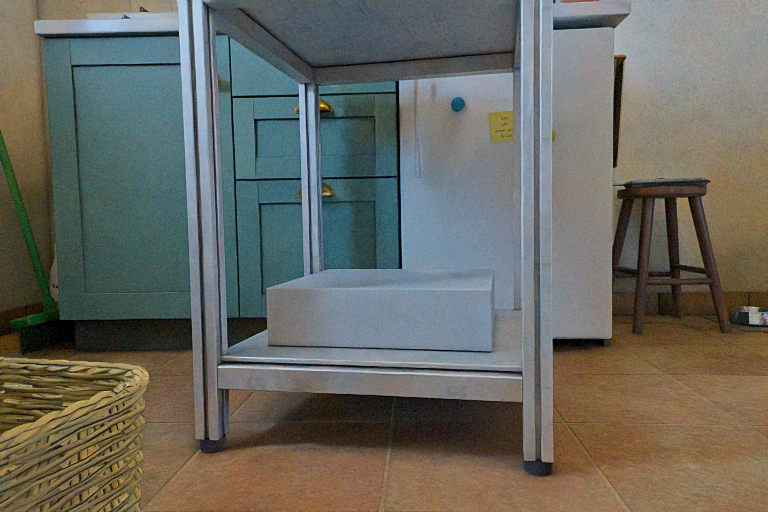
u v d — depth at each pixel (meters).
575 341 1.578
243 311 1.515
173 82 1.498
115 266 1.535
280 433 0.959
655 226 2.013
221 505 0.724
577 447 0.882
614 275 1.930
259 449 0.895
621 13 1.402
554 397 1.123
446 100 1.445
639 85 1.989
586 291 1.453
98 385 0.429
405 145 1.457
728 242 2.003
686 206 2.004
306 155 1.358
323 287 0.947
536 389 0.785
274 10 0.983
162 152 1.511
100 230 1.531
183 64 0.856
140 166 1.516
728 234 2.002
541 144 0.758
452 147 1.450
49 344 1.625
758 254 2.000
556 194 1.443
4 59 1.920
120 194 1.523
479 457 0.850
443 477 0.787
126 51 1.492
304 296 0.941
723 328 1.705
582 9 1.405
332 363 0.857
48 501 0.322
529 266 0.770
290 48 1.198
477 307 0.884
